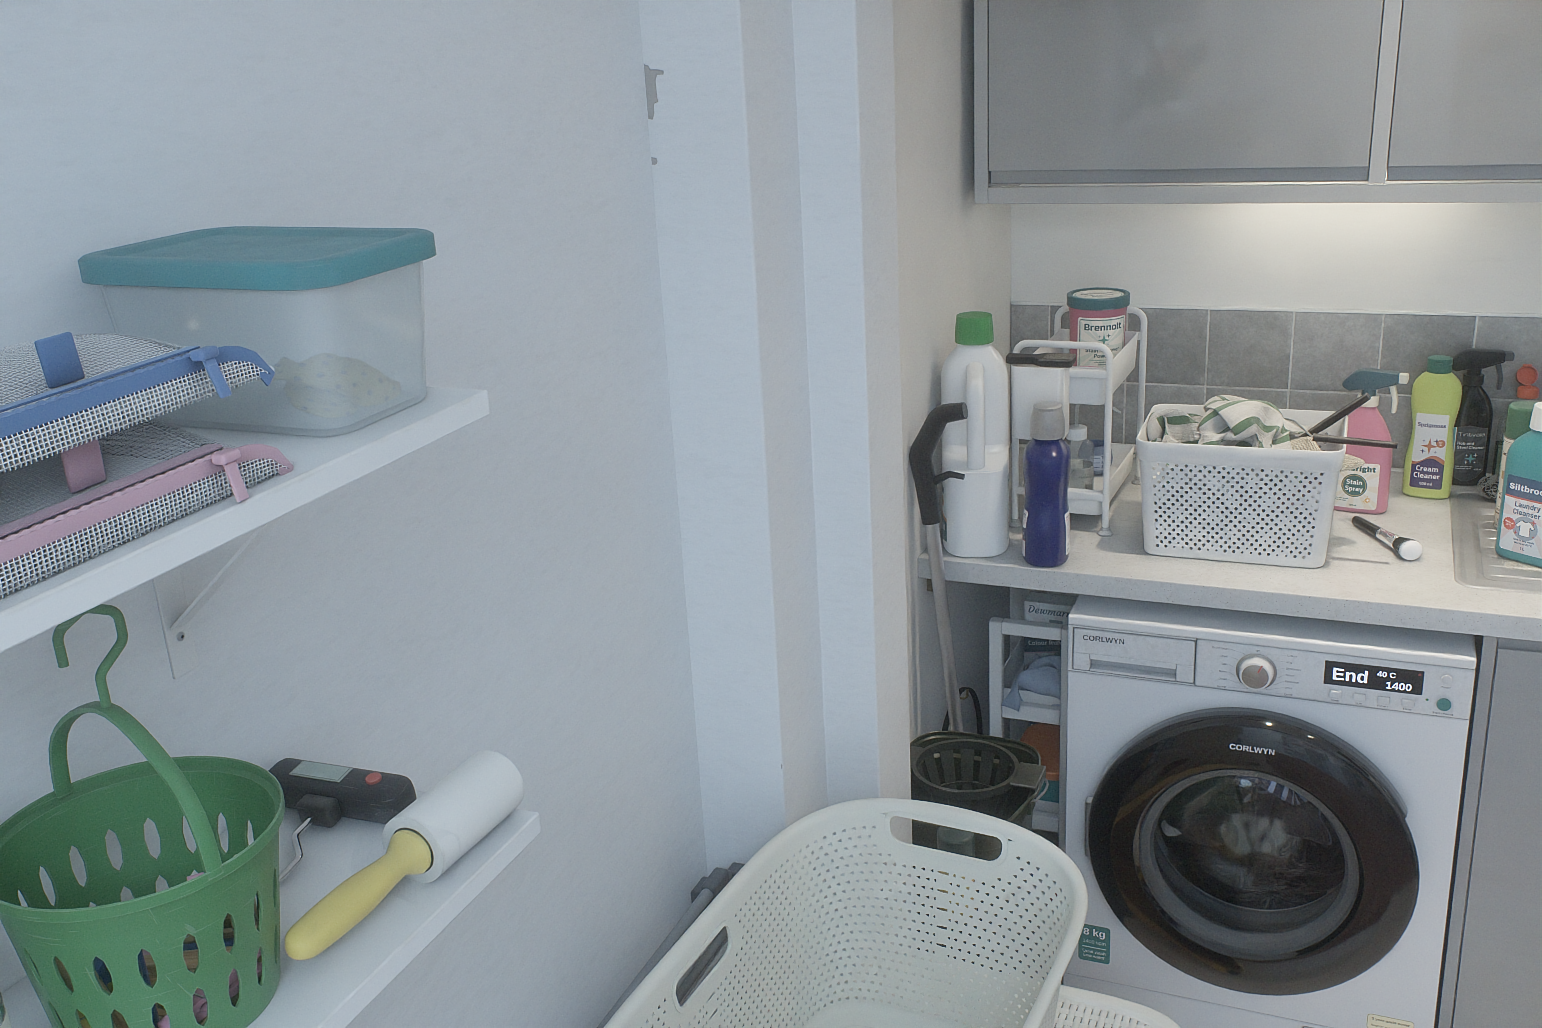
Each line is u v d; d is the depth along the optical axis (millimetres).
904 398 2307
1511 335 2581
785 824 1886
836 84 1688
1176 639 2312
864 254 1751
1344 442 2247
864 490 1848
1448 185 2218
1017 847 1681
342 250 900
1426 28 2160
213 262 864
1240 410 2301
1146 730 2377
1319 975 2358
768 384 1706
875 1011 1808
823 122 1709
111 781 938
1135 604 2391
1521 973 2302
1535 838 2223
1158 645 2324
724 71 1578
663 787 1812
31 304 910
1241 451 2267
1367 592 2209
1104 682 2388
